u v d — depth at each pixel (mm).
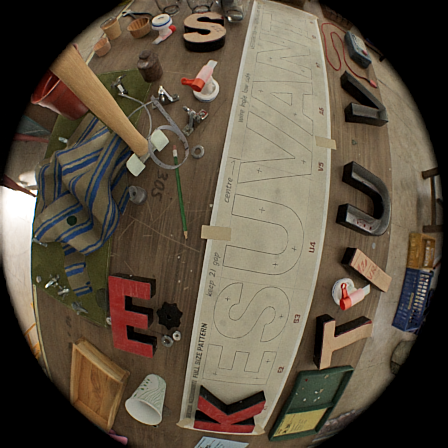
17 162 1199
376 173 392
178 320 358
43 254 378
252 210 381
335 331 357
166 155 390
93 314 375
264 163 385
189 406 363
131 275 374
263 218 381
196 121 370
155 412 295
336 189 390
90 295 376
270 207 382
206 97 371
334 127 395
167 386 370
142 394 283
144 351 335
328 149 388
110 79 397
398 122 1234
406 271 1163
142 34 394
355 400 1126
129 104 394
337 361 374
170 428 363
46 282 376
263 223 381
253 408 325
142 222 385
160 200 386
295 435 347
